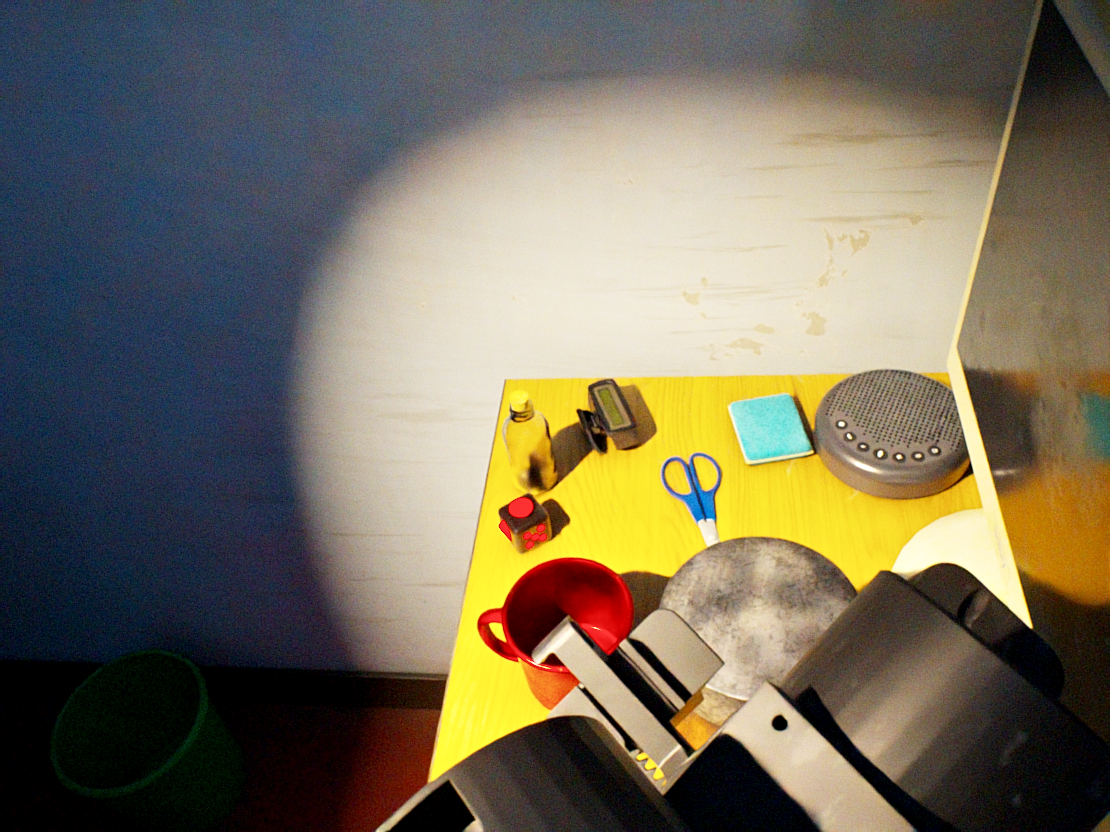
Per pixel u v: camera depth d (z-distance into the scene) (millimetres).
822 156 744
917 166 743
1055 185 508
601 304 876
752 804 180
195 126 780
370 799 1416
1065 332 495
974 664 177
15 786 1498
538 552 773
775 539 548
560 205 801
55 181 834
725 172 763
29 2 715
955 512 752
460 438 1034
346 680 1455
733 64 697
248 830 1406
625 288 860
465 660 714
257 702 1543
